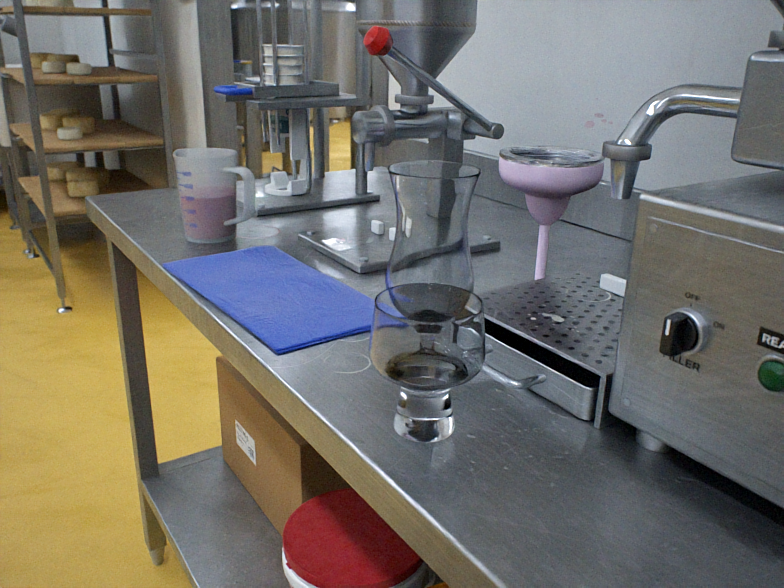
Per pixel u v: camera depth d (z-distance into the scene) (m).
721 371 0.469
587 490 0.505
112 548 1.656
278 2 4.051
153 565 1.607
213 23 2.677
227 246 1.047
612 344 0.620
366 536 1.069
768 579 0.426
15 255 3.717
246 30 4.131
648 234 0.498
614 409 0.558
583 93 1.221
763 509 0.488
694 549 0.449
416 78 0.980
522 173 0.782
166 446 2.060
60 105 3.606
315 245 1.033
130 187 3.357
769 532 0.466
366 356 0.705
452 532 0.461
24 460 1.983
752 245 0.436
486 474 0.521
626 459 0.543
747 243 0.438
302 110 1.262
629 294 0.525
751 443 0.460
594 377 0.664
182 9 2.838
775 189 0.516
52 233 2.886
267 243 1.065
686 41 1.044
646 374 0.521
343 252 0.988
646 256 0.503
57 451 2.027
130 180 3.506
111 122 3.552
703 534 0.463
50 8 2.674
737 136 0.549
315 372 0.671
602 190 1.135
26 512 1.773
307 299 0.842
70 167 3.452
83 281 3.361
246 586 1.226
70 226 4.262
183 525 1.373
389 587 0.993
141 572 1.586
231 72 2.770
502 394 0.636
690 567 0.434
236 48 4.233
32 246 3.679
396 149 1.608
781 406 0.438
